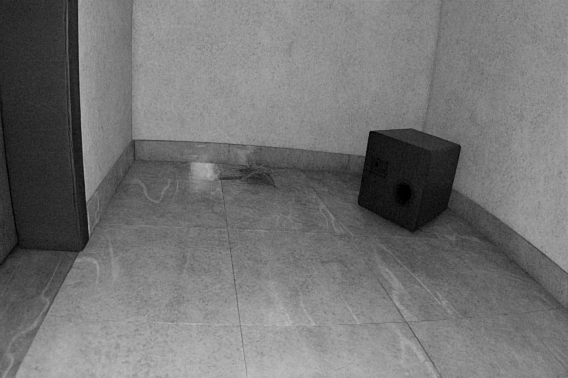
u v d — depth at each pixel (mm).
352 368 616
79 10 762
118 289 776
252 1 1378
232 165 1626
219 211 1174
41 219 854
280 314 743
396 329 712
